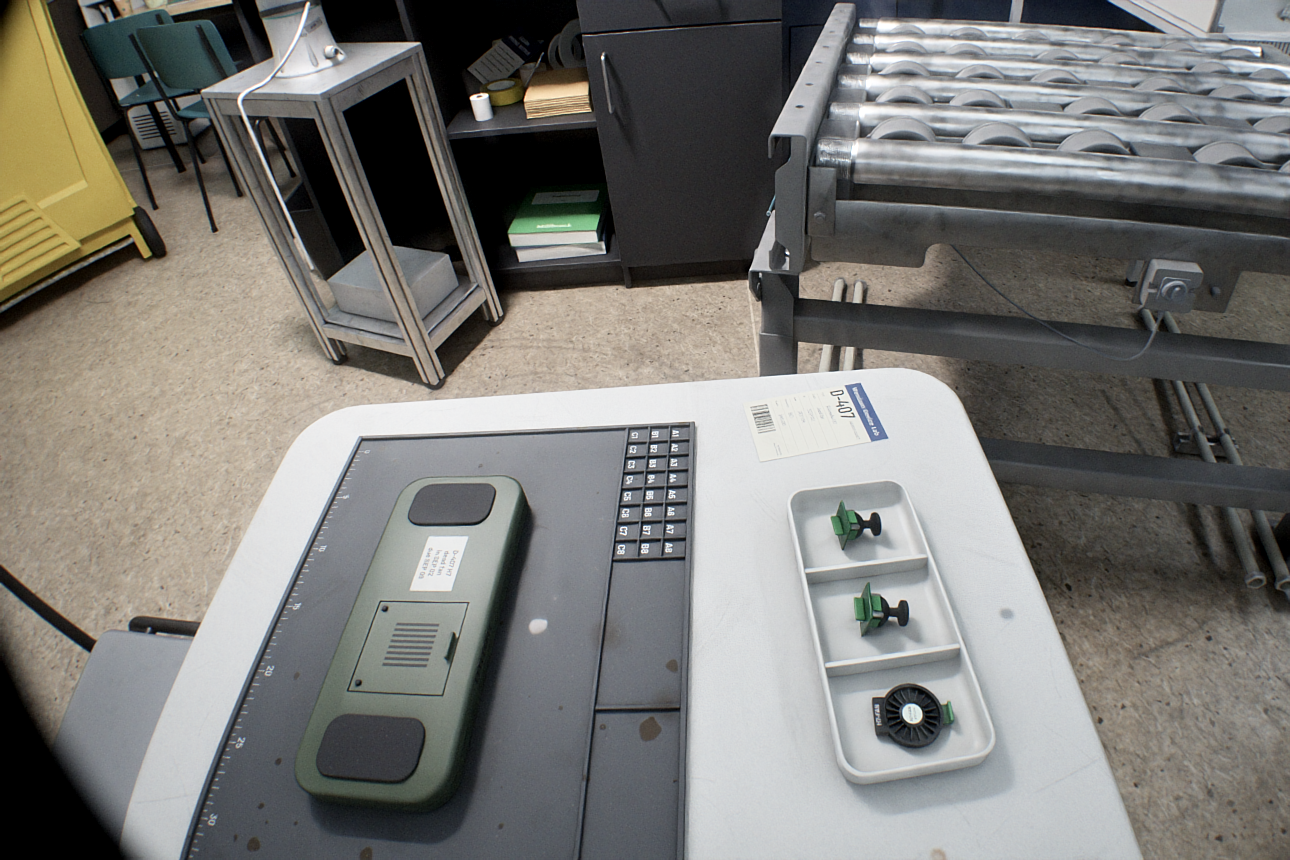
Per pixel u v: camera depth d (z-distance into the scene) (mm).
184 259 2372
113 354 1945
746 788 372
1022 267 2044
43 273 2085
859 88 1143
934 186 891
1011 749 378
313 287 1712
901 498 512
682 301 1996
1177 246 834
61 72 1883
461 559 471
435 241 2342
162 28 1995
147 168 3126
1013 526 499
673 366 1776
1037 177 843
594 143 2310
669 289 2046
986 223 877
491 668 431
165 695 686
